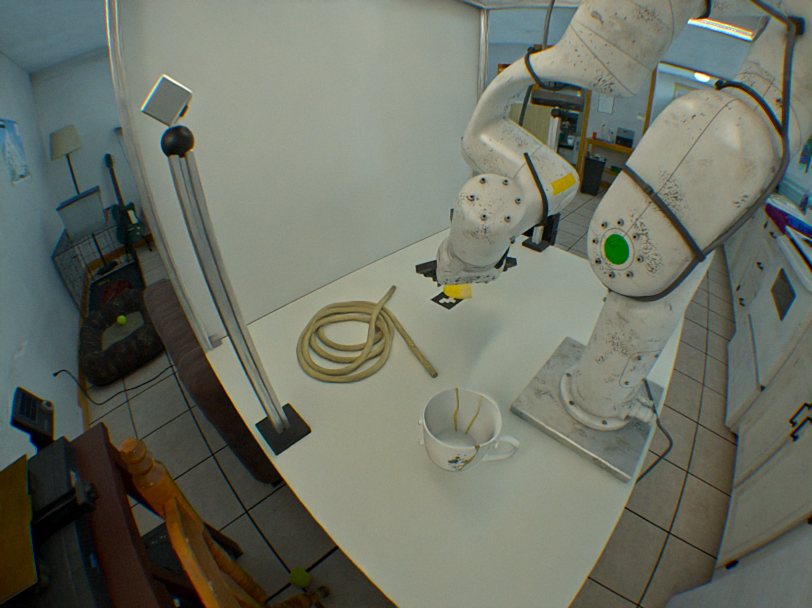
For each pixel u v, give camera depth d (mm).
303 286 677
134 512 890
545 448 400
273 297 632
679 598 550
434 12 567
